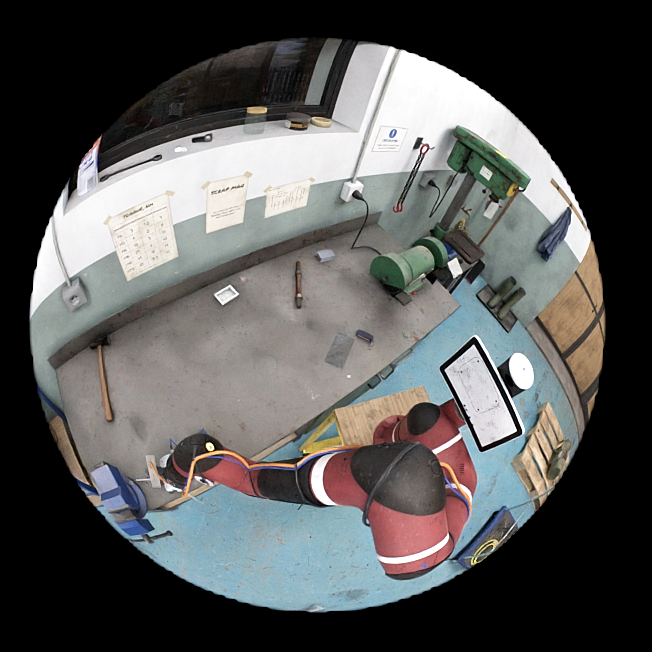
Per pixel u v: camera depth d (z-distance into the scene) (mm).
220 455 541
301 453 1684
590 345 2156
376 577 1244
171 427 811
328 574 1239
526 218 2240
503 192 1198
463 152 1263
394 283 1142
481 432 585
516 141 1788
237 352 1007
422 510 273
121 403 799
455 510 402
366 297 1266
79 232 565
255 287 1174
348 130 970
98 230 623
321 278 1271
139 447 742
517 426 479
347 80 844
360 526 1473
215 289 1129
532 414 2167
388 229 1821
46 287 550
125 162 618
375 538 296
